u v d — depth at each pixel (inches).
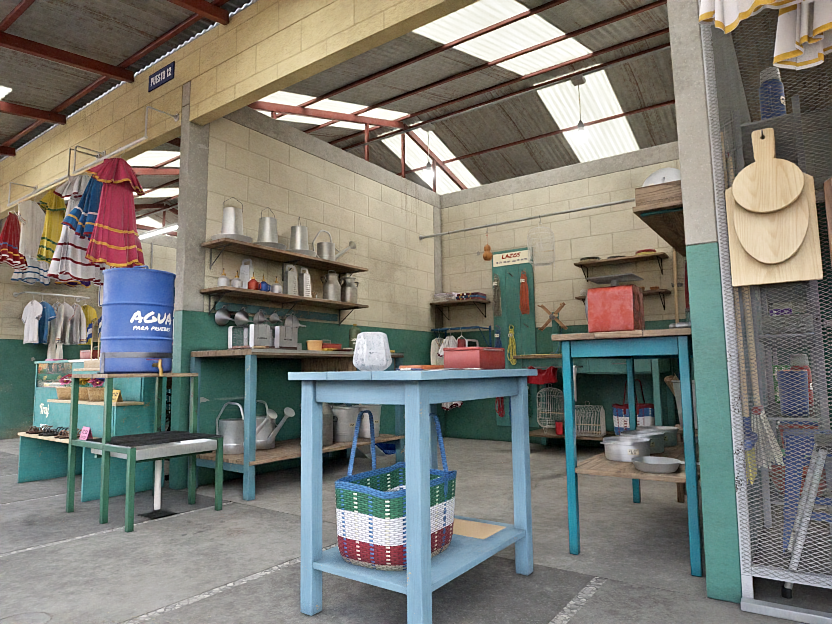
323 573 79.50
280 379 166.87
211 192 151.74
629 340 83.97
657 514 108.52
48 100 184.82
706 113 73.39
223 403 149.99
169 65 155.51
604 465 89.02
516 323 222.89
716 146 72.48
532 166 333.98
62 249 153.34
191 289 144.61
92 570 81.04
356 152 347.81
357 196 202.69
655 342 81.77
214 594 72.15
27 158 214.40
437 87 258.57
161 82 157.33
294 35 124.70
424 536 57.90
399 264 220.89
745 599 65.45
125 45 155.10
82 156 184.81
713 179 72.42
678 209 81.38
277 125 173.26
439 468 163.53
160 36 151.12
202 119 146.60
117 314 116.41
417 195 235.11
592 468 86.56
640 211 83.36
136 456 103.22
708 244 72.01
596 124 290.96
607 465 88.97
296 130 179.85
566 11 189.22
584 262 200.96
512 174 345.09
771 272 66.82
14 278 248.98
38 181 205.76
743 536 67.20
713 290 71.24
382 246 212.71
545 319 216.65
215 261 151.23
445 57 218.08
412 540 57.94
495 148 320.47
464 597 70.46
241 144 161.27
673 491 128.25
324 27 119.01
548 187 220.30
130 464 101.80
